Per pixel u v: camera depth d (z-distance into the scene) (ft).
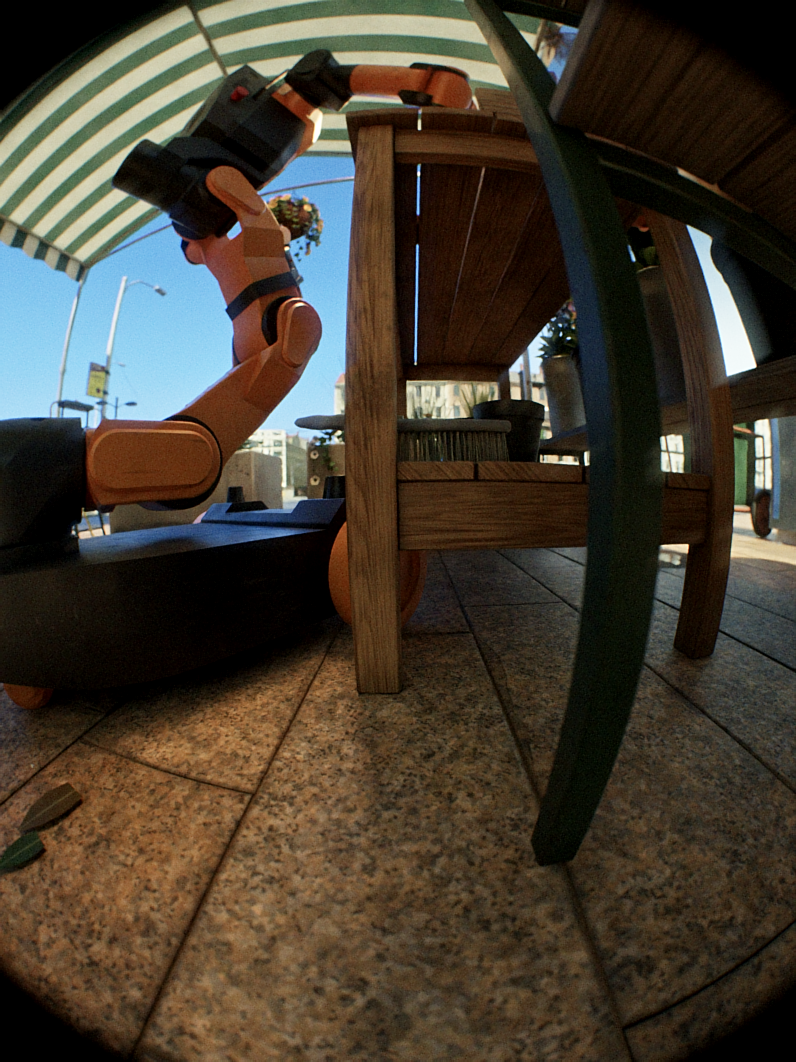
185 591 1.037
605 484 0.392
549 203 1.346
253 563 1.280
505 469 1.117
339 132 3.651
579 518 1.144
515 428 1.642
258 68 1.707
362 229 0.957
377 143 0.869
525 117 0.314
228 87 0.720
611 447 0.369
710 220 0.310
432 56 1.665
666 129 0.184
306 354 1.887
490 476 1.121
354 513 1.112
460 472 1.119
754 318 0.932
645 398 0.348
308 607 1.537
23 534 0.795
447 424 1.352
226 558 1.176
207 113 0.782
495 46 0.231
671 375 1.827
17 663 0.611
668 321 1.704
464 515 1.148
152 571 0.939
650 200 0.333
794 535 3.721
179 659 1.013
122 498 1.143
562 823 0.445
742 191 0.224
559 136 0.276
